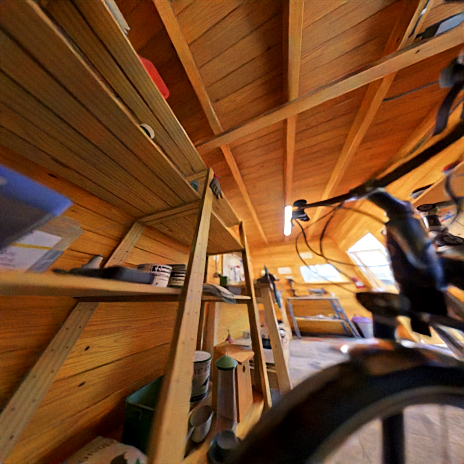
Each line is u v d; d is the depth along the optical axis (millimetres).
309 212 2453
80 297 469
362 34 716
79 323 441
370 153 1378
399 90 932
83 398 428
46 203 206
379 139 1246
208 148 1047
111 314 556
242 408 523
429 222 764
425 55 654
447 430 628
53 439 362
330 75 853
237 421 492
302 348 1729
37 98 319
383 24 691
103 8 394
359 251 2896
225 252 1267
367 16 668
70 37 456
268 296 1061
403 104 1006
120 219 709
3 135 381
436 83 905
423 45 628
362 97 960
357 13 660
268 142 1234
